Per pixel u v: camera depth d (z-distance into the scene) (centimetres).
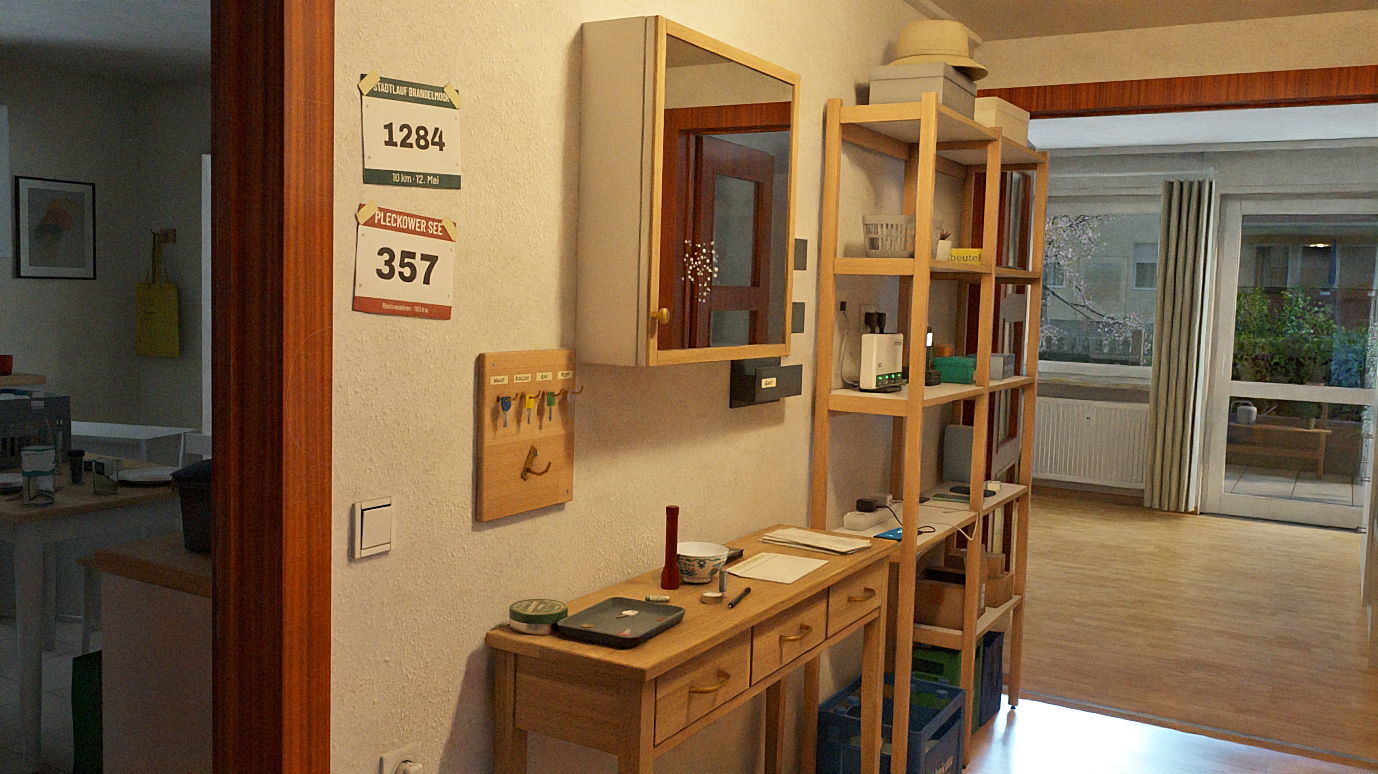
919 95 291.4
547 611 186.6
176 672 194.8
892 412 285.2
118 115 624.5
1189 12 349.2
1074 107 382.2
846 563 240.7
